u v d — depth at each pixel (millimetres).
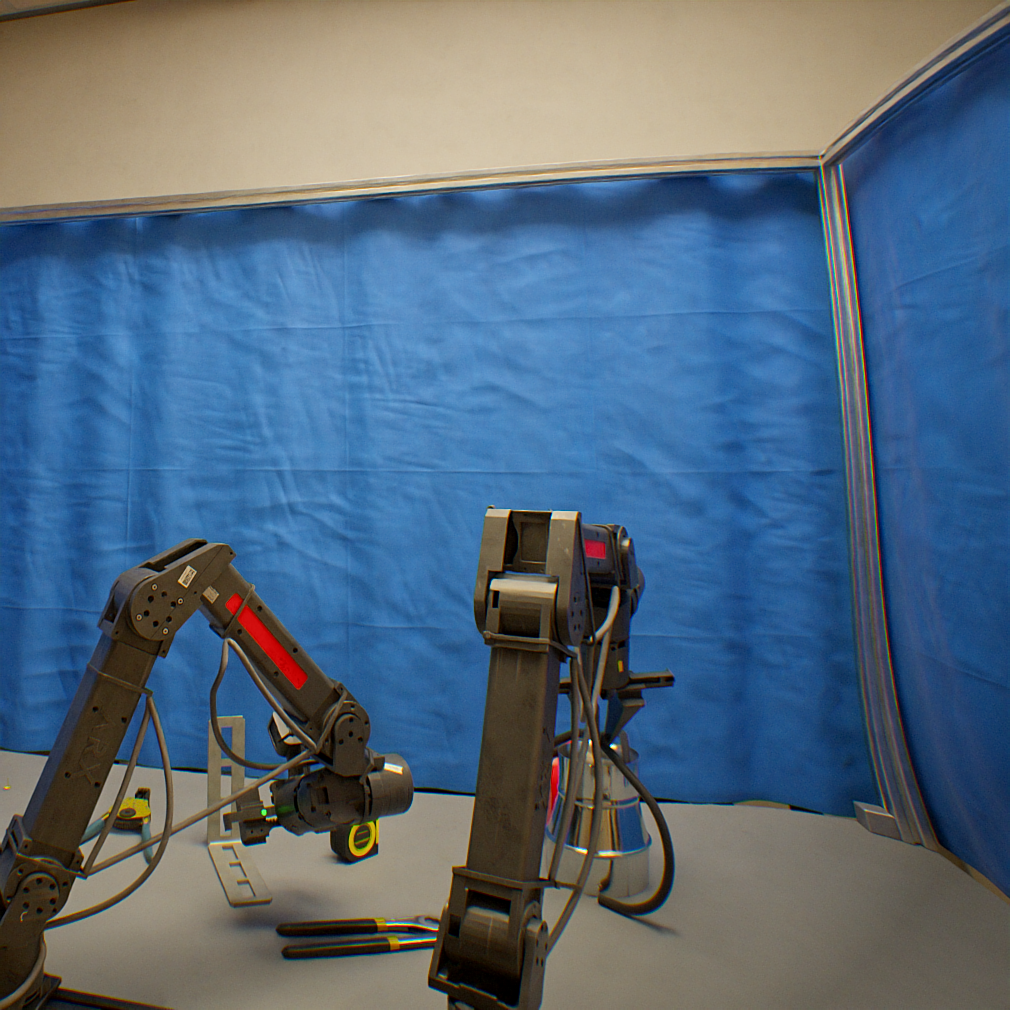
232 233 1507
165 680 1406
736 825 1089
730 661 1199
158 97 2263
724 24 1893
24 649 1478
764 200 1288
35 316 1575
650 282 1316
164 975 767
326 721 813
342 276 1449
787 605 1197
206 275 1509
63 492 1523
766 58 1856
